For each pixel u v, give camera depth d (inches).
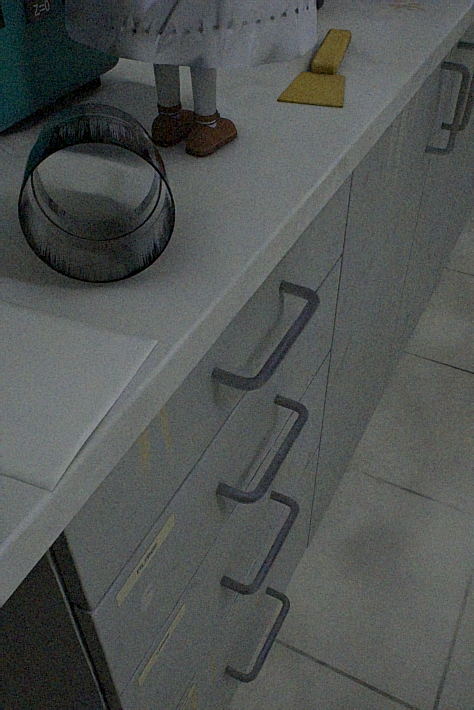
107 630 18.05
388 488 53.28
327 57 25.37
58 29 21.20
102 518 15.70
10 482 11.56
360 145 22.04
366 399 47.82
